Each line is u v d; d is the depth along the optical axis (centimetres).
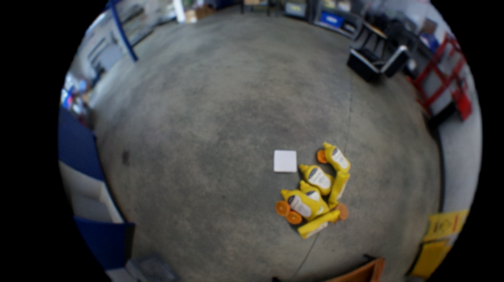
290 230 50.3
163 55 112.6
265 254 44.7
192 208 51.6
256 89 82.7
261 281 37.2
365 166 63.8
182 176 57.7
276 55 102.1
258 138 68.4
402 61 51.4
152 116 72.2
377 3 244.1
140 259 19.8
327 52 113.6
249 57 99.4
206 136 67.6
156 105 76.4
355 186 59.1
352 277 25.6
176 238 43.1
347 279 25.6
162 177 56.1
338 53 116.2
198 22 172.0
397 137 73.9
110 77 118.6
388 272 27.5
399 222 46.4
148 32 202.6
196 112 73.9
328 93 85.0
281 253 45.1
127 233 30.1
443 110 53.9
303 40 122.1
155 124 69.5
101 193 31.3
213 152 64.1
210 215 51.2
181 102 77.2
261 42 113.5
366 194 56.9
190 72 91.3
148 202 48.6
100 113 74.5
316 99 81.6
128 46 84.6
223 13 195.1
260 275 39.0
